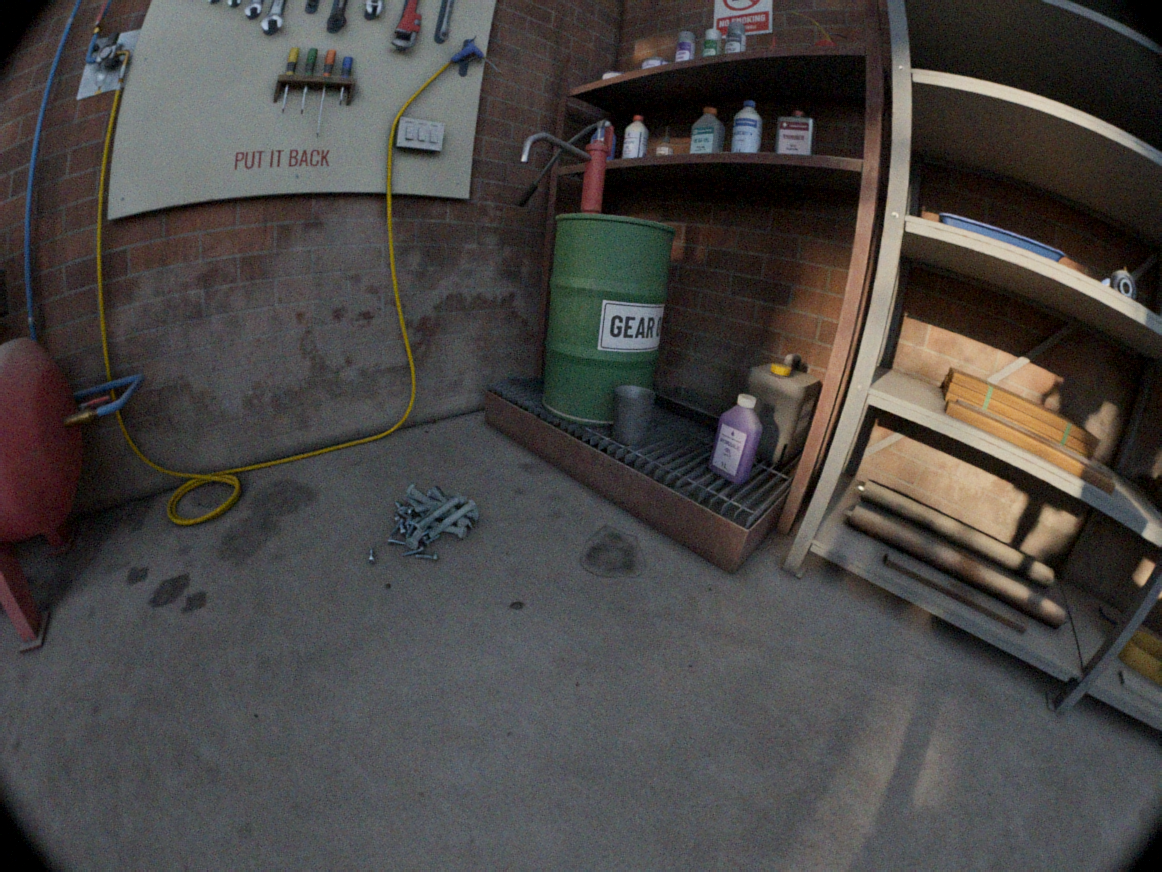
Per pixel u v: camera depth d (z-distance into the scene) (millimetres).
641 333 1155
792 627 748
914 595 679
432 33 846
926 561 749
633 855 346
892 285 610
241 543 751
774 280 1248
